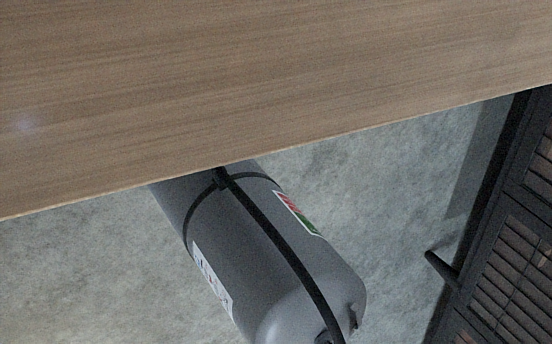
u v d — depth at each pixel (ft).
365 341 7.443
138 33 0.540
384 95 0.757
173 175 0.670
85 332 4.734
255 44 0.610
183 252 4.698
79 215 3.953
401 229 6.124
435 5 0.700
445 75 0.791
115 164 0.620
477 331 6.161
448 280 6.435
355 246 5.897
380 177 5.357
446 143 5.527
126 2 0.516
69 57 0.522
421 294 7.368
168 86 0.591
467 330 6.300
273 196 2.935
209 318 5.454
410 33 0.709
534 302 5.323
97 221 4.062
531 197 4.958
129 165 0.630
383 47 0.702
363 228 5.758
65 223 3.938
